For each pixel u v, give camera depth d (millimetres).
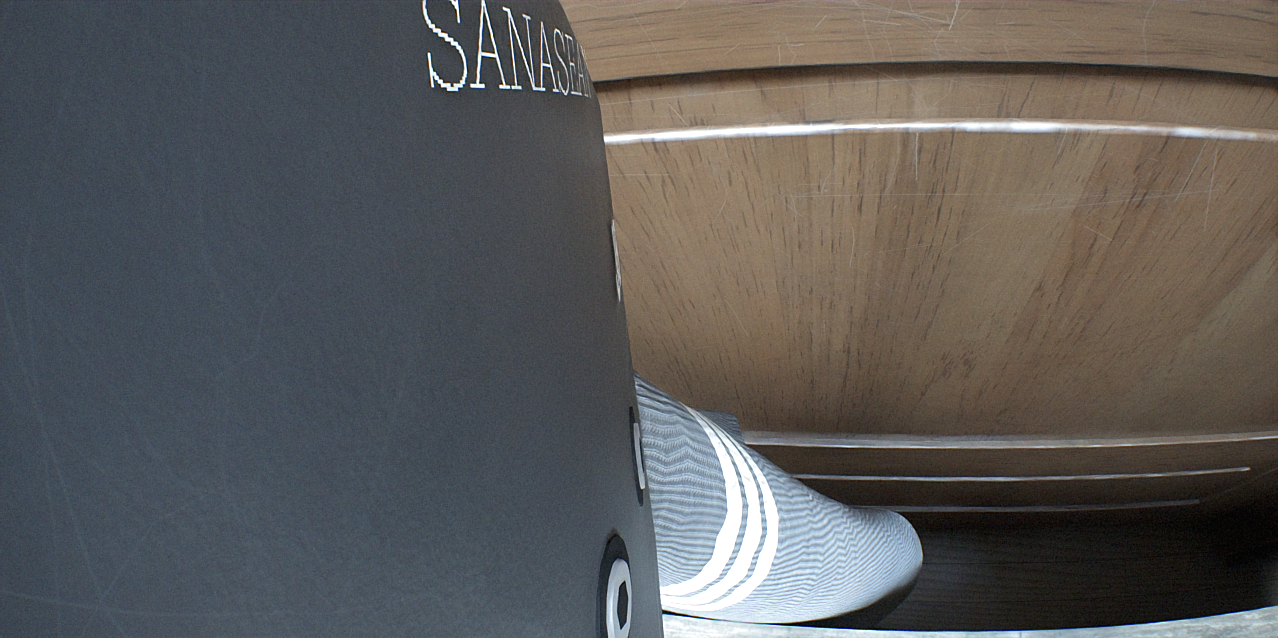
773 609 188
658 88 210
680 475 120
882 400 431
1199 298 262
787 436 546
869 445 530
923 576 865
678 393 465
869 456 553
